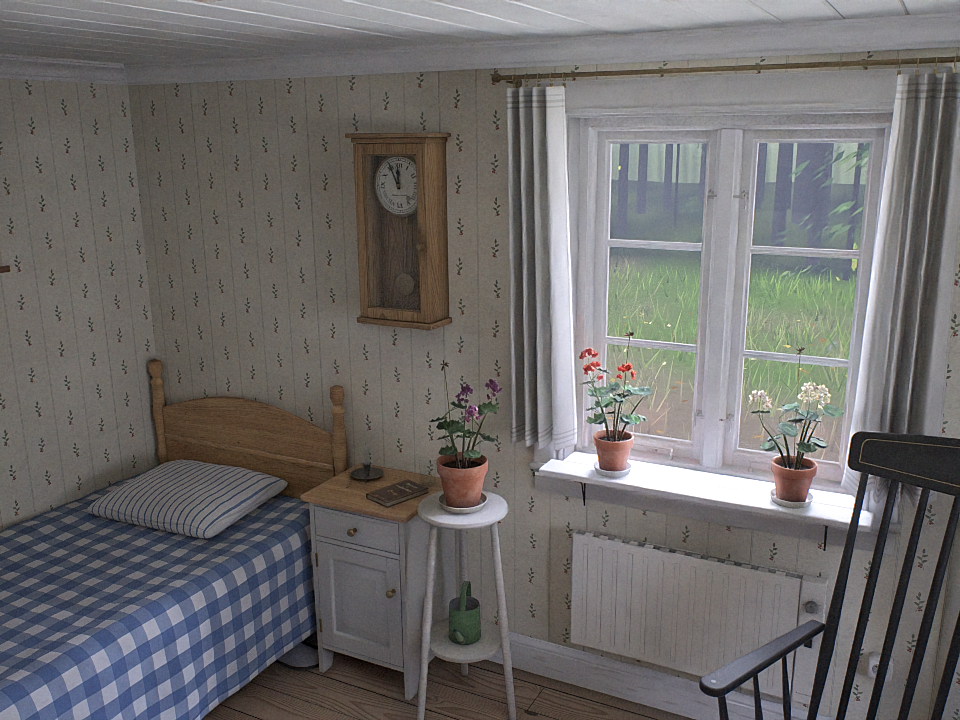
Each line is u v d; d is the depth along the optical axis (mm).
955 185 2124
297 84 3066
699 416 2775
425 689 2867
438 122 2852
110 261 3441
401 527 2856
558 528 2994
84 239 3326
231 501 3125
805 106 2334
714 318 2679
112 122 3380
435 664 3221
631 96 2538
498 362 2953
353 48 2829
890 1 1916
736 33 2330
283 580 3018
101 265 3406
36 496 3264
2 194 3020
